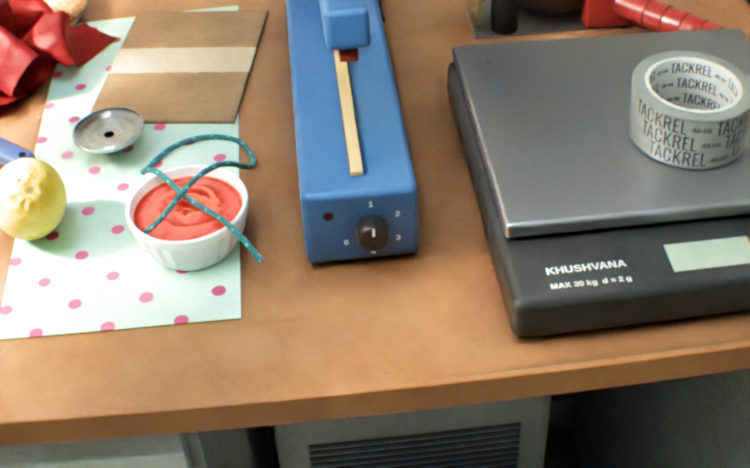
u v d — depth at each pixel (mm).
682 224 862
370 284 893
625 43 1035
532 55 1024
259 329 861
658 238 851
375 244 875
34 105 1115
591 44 1036
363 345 843
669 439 1316
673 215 853
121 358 843
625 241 850
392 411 825
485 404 1344
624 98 966
